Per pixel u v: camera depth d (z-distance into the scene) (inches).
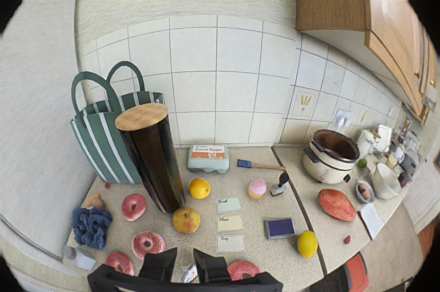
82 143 12.12
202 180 15.63
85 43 11.16
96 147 12.77
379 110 20.09
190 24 12.83
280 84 18.21
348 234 9.83
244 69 16.91
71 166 12.76
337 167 14.35
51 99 8.34
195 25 12.97
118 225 12.08
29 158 5.24
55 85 8.51
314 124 22.75
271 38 14.08
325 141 21.02
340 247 8.90
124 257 8.67
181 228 11.41
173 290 1.99
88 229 9.29
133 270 8.23
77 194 13.15
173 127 21.80
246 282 2.79
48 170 8.26
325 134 20.10
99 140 12.31
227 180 18.81
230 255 10.80
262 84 18.25
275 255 10.34
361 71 14.88
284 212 14.44
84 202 13.24
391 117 21.29
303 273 7.99
